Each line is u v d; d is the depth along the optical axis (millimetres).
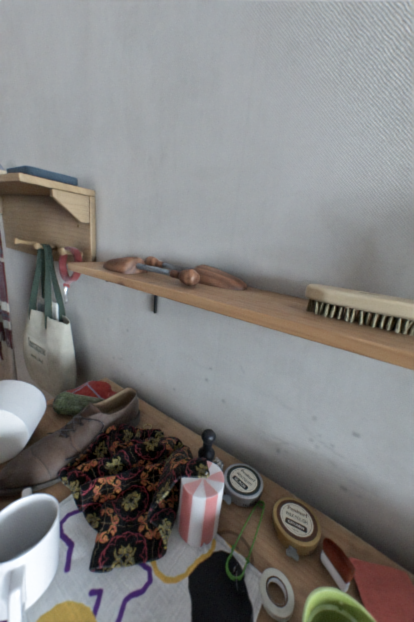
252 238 509
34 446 522
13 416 506
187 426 709
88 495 451
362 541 461
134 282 474
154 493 451
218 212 543
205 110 521
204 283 497
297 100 425
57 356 882
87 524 437
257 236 503
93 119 718
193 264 604
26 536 391
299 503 484
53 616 343
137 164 652
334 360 459
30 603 342
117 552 396
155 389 761
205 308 390
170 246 635
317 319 338
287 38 421
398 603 389
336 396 468
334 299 342
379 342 273
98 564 378
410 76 349
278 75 436
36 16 776
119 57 626
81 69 709
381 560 439
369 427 445
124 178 687
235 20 462
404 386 406
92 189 774
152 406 748
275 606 362
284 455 550
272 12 428
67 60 735
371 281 407
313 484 523
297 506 478
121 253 746
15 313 1298
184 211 593
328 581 403
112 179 715
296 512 467
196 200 569
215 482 420
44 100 833
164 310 684
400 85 355
